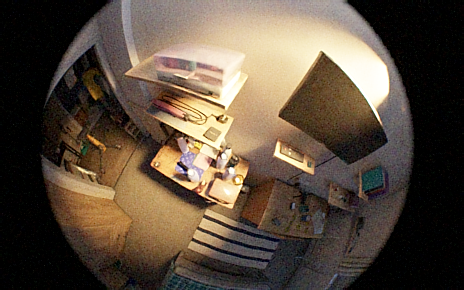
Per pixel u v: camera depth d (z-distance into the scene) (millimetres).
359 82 173
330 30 113
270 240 1429
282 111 412
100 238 413
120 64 486
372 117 171
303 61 266
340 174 611
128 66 494
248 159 1068
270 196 1062
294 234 894
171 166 926
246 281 795
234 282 771
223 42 324
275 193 1082
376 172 281
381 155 242
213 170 975
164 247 1146
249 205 1481
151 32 308
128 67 503
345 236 742
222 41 322
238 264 1185
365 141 254
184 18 246
